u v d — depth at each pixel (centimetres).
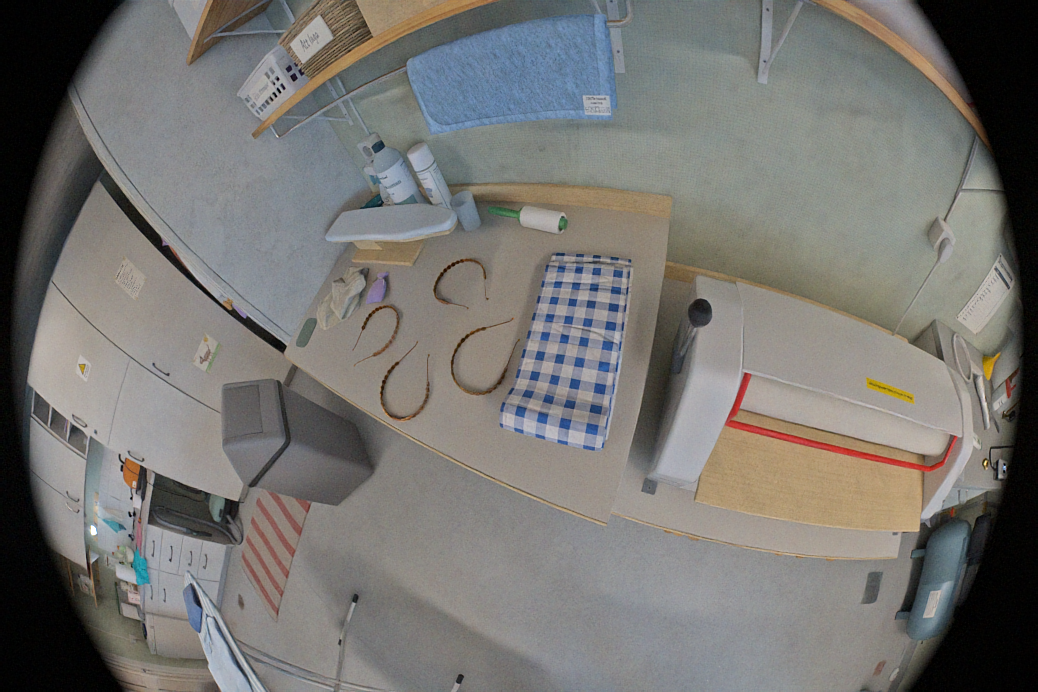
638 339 52.1
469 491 135.3
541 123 57.8
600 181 65.0
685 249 69.8
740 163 44.6
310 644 106.5
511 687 86.3
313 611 117.6
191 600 43.0
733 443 43.6
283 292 76.4
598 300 53.6
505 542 120.5
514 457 48.7
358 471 141.3
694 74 35.7
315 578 128.0
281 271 74.2
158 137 26.8
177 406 111.8
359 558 130.1
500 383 55.2
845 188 32.4
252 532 150.2
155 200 32.4
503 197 79.0
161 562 77.6
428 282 73.1
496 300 64.6
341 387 65.9
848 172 29.7
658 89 41.4
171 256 122.8
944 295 21.3
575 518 118.2
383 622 111.0
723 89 35.0
